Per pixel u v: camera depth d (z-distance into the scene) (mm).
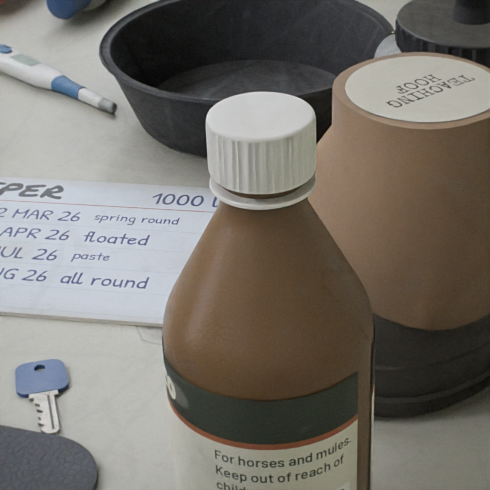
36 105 789
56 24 904
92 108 782
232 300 375
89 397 539
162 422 524
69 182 698
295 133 356
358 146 475
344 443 399
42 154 732
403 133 459
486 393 532
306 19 806
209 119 365
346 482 409
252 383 376
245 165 359
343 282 386
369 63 508
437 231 469
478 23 617
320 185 494
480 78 491
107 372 554
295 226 374
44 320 589
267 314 373
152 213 665
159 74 793
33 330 583
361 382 396
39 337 578
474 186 464
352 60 781
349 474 408
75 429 522
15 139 750
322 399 383
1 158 730
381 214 473
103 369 556
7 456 502
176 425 408
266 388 377
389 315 487
